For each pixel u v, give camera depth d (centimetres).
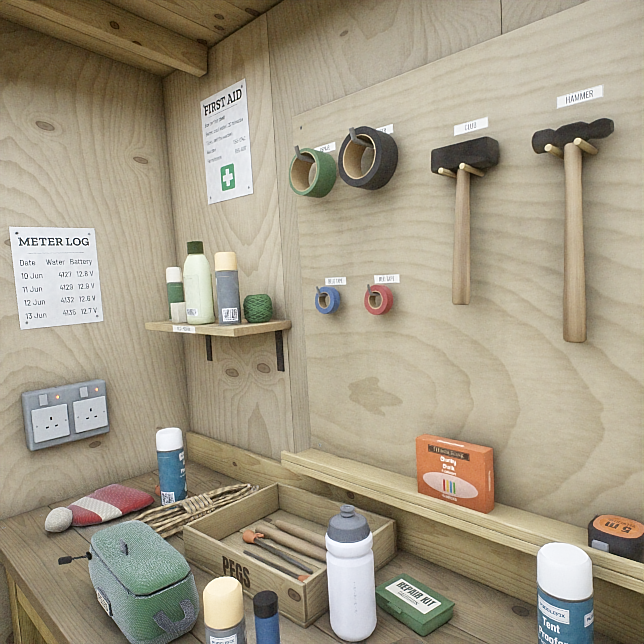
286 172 120.7
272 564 98.7
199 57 135.9
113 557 87.2
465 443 88.7
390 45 96.4
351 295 108.3
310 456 116.7
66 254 138.6
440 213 91.0
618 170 70.5
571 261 72.5
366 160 101.6
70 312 139.7
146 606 78.2
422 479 93.2
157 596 79.2
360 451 111.2
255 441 141.4
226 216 139.8
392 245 99.2
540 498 83.4
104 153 145.0
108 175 146.0
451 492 89.0
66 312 139.0
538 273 79.8
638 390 71.6
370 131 92.3
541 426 82.0
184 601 81.5
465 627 81.3
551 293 78.7
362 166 102.4
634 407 72.2
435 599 84.6
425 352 96.4
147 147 153.8
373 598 80.1
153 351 156.9
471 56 83.8
